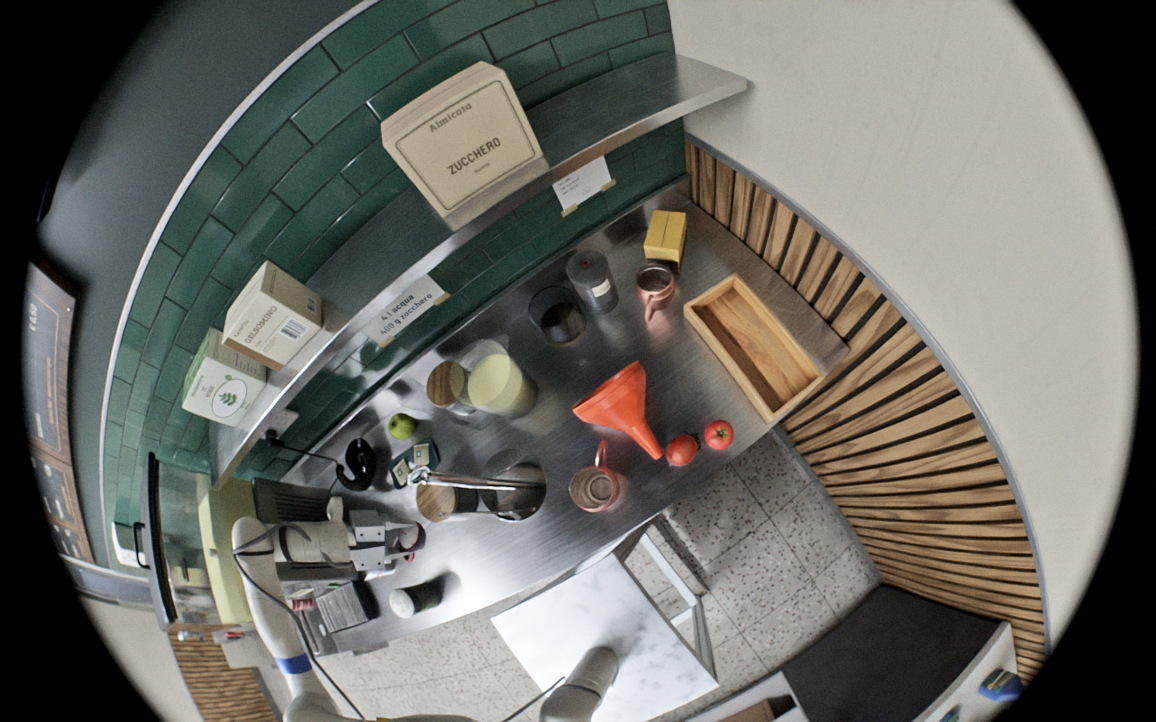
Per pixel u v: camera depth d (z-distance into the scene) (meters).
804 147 0.446
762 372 0.672
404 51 0.318
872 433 0.700
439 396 0.752
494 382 0.720
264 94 0.234
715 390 0.697
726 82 0.408
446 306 0.767
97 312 0.158
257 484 0.587
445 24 0.313
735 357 0.700
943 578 0.483
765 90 0.423
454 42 0.344
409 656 1.360
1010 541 0.226
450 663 1.311
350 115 0.349
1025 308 0.179
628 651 0.614
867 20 0.170
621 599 0.674
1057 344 0.128
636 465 0.684
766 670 0.967
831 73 0.289
